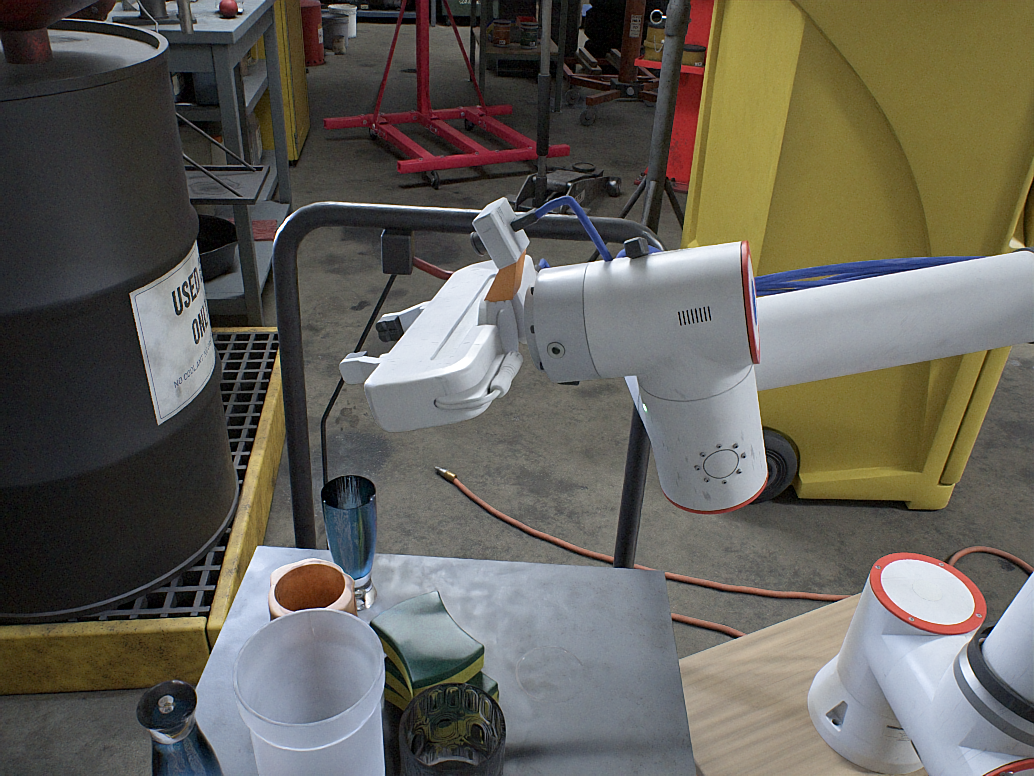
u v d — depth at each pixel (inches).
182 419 54.32
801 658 41.66
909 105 58.51
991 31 55.84
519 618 33.34
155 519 55.11
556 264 122.49
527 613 33.59
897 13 55.31
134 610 55.56
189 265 53.08
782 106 60.66
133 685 56.71
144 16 76.95
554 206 21.10
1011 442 88.36
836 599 67.18
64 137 41.64
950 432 72.72
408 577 34.96
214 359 59.61
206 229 101.61
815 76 58.21
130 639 54.36
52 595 53.43
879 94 58.13
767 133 66.82
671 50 96.30
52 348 45.65
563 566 35.96
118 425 50.31
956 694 29.52
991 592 69.06
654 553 71.26
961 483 81.75
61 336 45.67
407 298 110.60
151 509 54.54
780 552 72.10
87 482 50.53
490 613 33.49
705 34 141.73
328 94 204.70
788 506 77.49
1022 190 61.12
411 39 274.72
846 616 44.21
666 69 97.57
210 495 59.73
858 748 36.34
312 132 175.52
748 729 38.00
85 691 56.72
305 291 110.94
